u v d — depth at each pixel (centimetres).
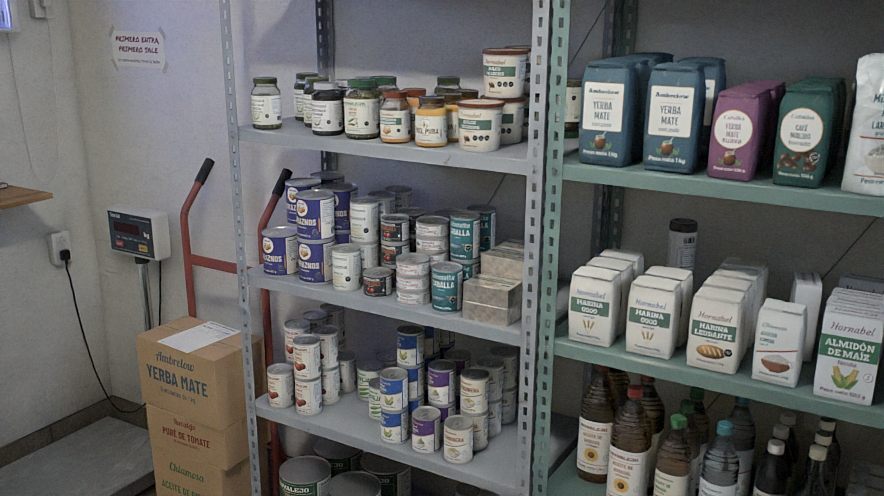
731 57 196.3
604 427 203.1
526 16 219.2
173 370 261.1
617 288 185.6
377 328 270.8
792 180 158.4
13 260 304.5
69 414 335.4
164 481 278.4
